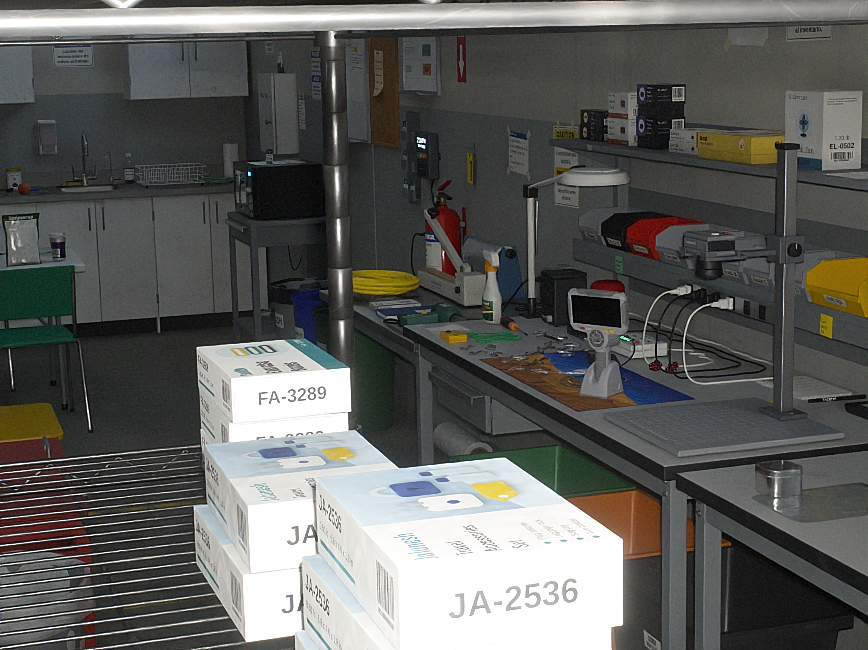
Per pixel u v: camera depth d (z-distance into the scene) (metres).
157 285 10.009
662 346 4.357
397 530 0.813
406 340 5.083
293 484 1.068
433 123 6.856
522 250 5.974
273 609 1.035
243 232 8.619
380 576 0.790
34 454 4.592
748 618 3.960
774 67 4.156
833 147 3.627
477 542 0.790
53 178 10.258
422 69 6.903
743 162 3.878
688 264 4.341
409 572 0.757
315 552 1.039
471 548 0.781
